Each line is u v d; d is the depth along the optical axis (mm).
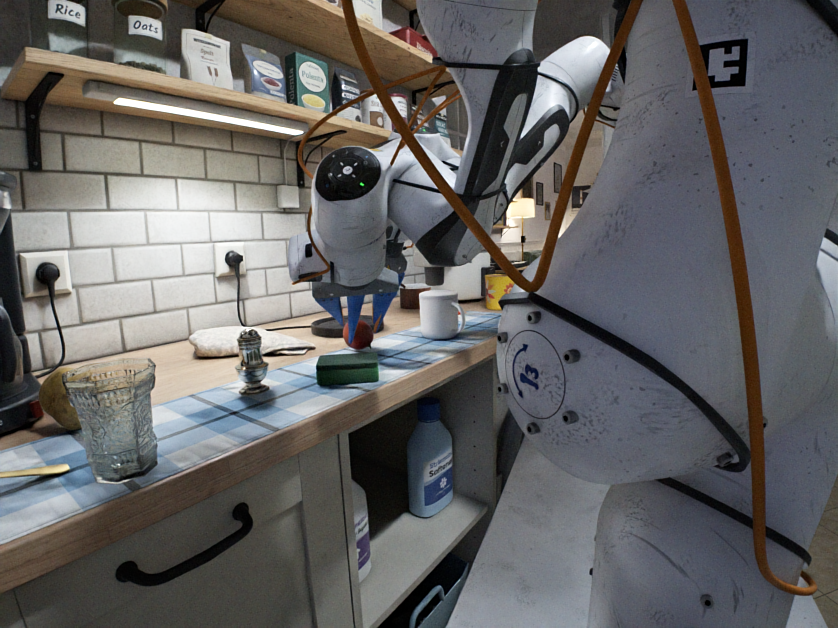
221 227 1066
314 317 1273
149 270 931
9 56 684
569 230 183
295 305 1270
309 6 991
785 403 153
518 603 441
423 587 1170
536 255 6408
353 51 1265
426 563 856
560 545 528
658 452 137
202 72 858
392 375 704
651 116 173
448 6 350
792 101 140
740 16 145
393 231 697
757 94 145
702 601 186
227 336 868
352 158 457
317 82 1114
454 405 1074
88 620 351
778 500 198
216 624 467
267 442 486
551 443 162
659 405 132
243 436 490
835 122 139
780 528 192
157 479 395
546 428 160
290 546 554
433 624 929
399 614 1078
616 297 141
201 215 1021
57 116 760
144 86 719
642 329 134
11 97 684
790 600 190
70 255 802
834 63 137
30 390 540
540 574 481
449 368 800
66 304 801
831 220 2273
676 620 194
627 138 184
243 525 449
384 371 726
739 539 195
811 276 142
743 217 141
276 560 536
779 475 201
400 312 1312
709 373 132
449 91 1665
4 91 659
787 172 140
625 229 156
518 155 656
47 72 607
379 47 1245
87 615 350
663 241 146
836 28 133
